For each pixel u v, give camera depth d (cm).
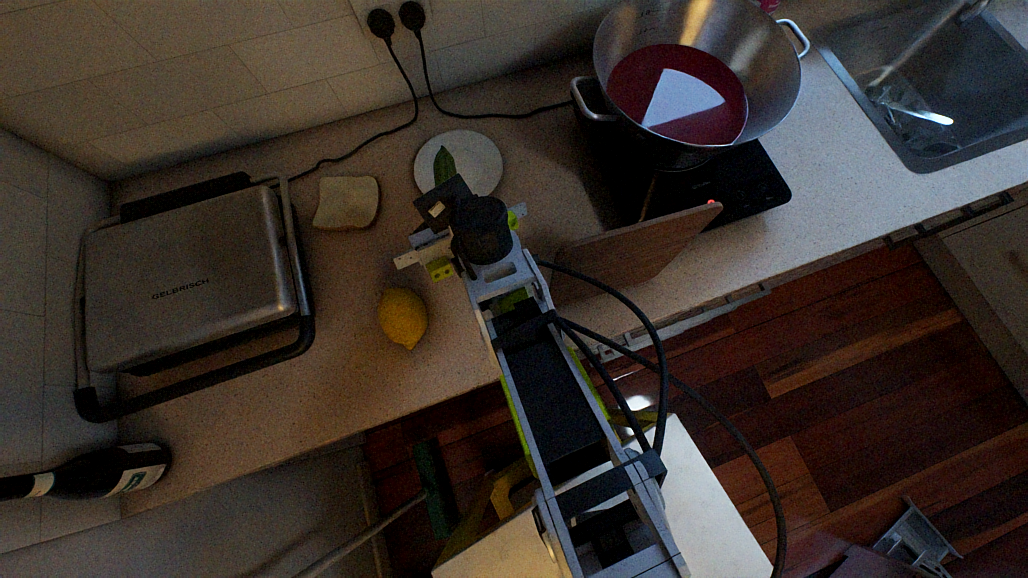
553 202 74.4
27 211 58.7
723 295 69.6
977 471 143.2
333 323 66.7
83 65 55.6
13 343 51.7
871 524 137.4
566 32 79.4
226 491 78.0
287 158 76.7
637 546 28.0
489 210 40.8
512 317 40.5
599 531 31.3
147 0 51.5
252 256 58.6
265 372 64.0
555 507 25.7
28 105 57.8
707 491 61.4
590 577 22.9
